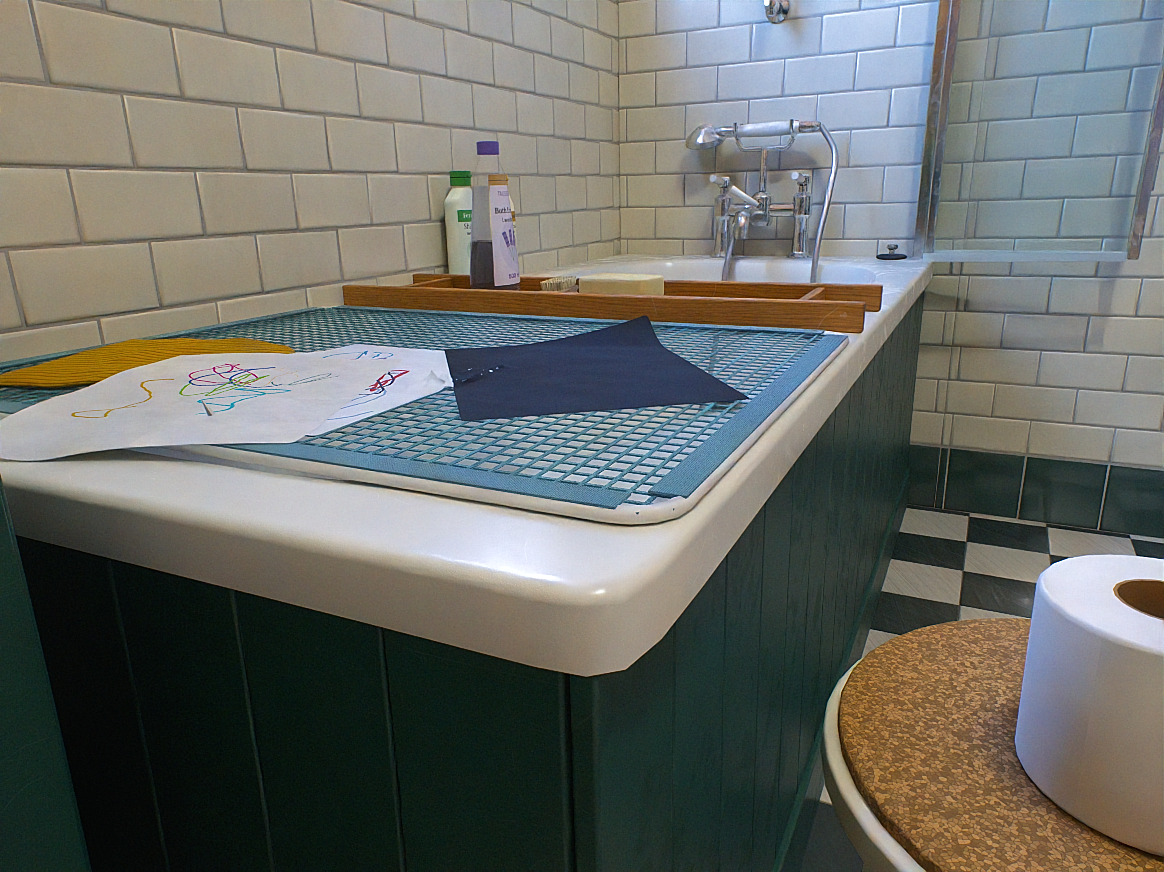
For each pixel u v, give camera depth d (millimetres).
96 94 873
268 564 423
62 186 851
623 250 2103
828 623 998
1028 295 1732
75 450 536
